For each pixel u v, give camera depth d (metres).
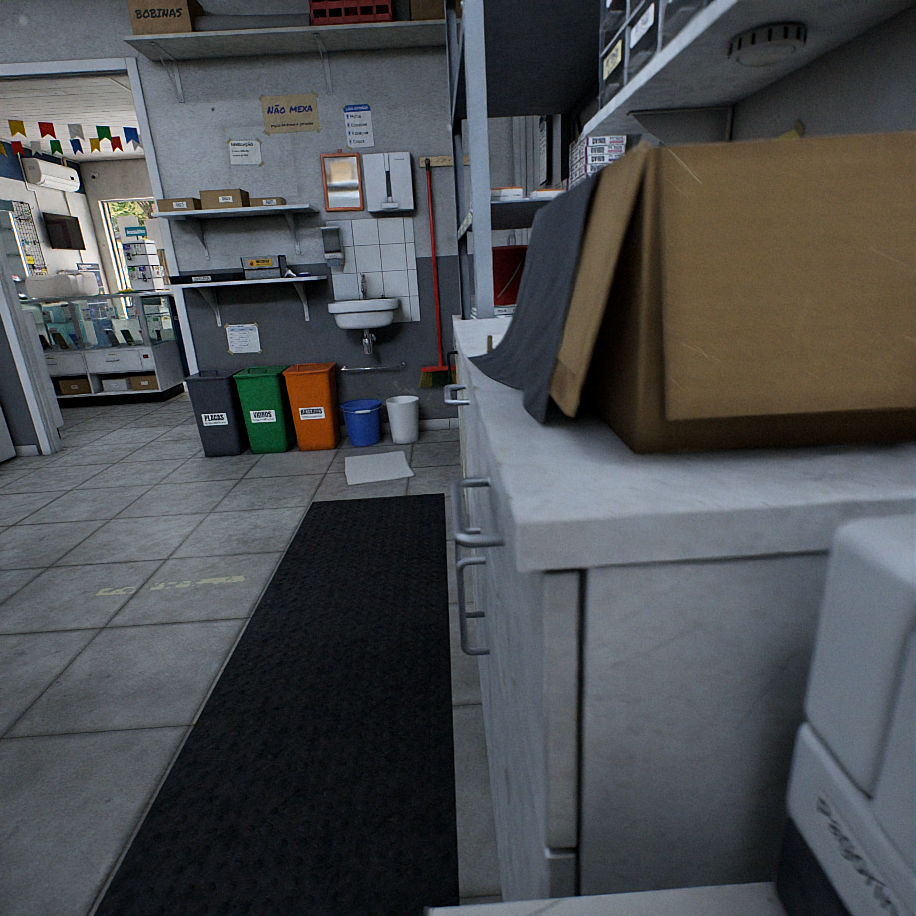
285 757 1.271
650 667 0.274
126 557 2.264
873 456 0.293
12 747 1.349
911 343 0.269
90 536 2.475
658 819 0.306
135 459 3.539
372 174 3.206
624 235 0.312
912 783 0.154
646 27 0.800
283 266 3.293
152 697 1.486
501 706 0.614
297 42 2.964
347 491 2.813
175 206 3.121
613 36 0.986
